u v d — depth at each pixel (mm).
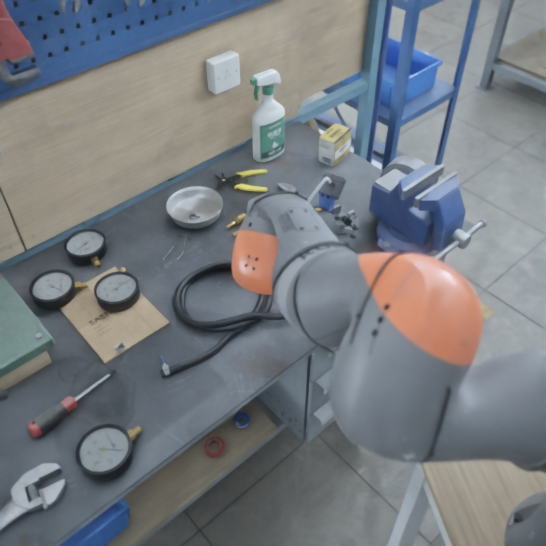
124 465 1111
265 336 1344
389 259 670
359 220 1612
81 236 1534
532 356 693
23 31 1194
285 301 814
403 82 2265
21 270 1492
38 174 1417
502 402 659
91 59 1325
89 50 1311
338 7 1875
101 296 1385
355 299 688
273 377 1269
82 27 1272
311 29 1847
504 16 3347
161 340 1338
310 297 768
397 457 657
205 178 1743
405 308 614
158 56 1462
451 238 1435
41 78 1272
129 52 1378
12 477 1120
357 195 1685
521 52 3601
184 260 1512
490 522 1084
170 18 1403
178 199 1643
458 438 648
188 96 1593
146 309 1395
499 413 655
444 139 2749
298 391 1632
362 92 2137
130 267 1496
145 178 1648
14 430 1188
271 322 1372
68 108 1375
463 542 1061
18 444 1167
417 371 605
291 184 1721
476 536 1067
